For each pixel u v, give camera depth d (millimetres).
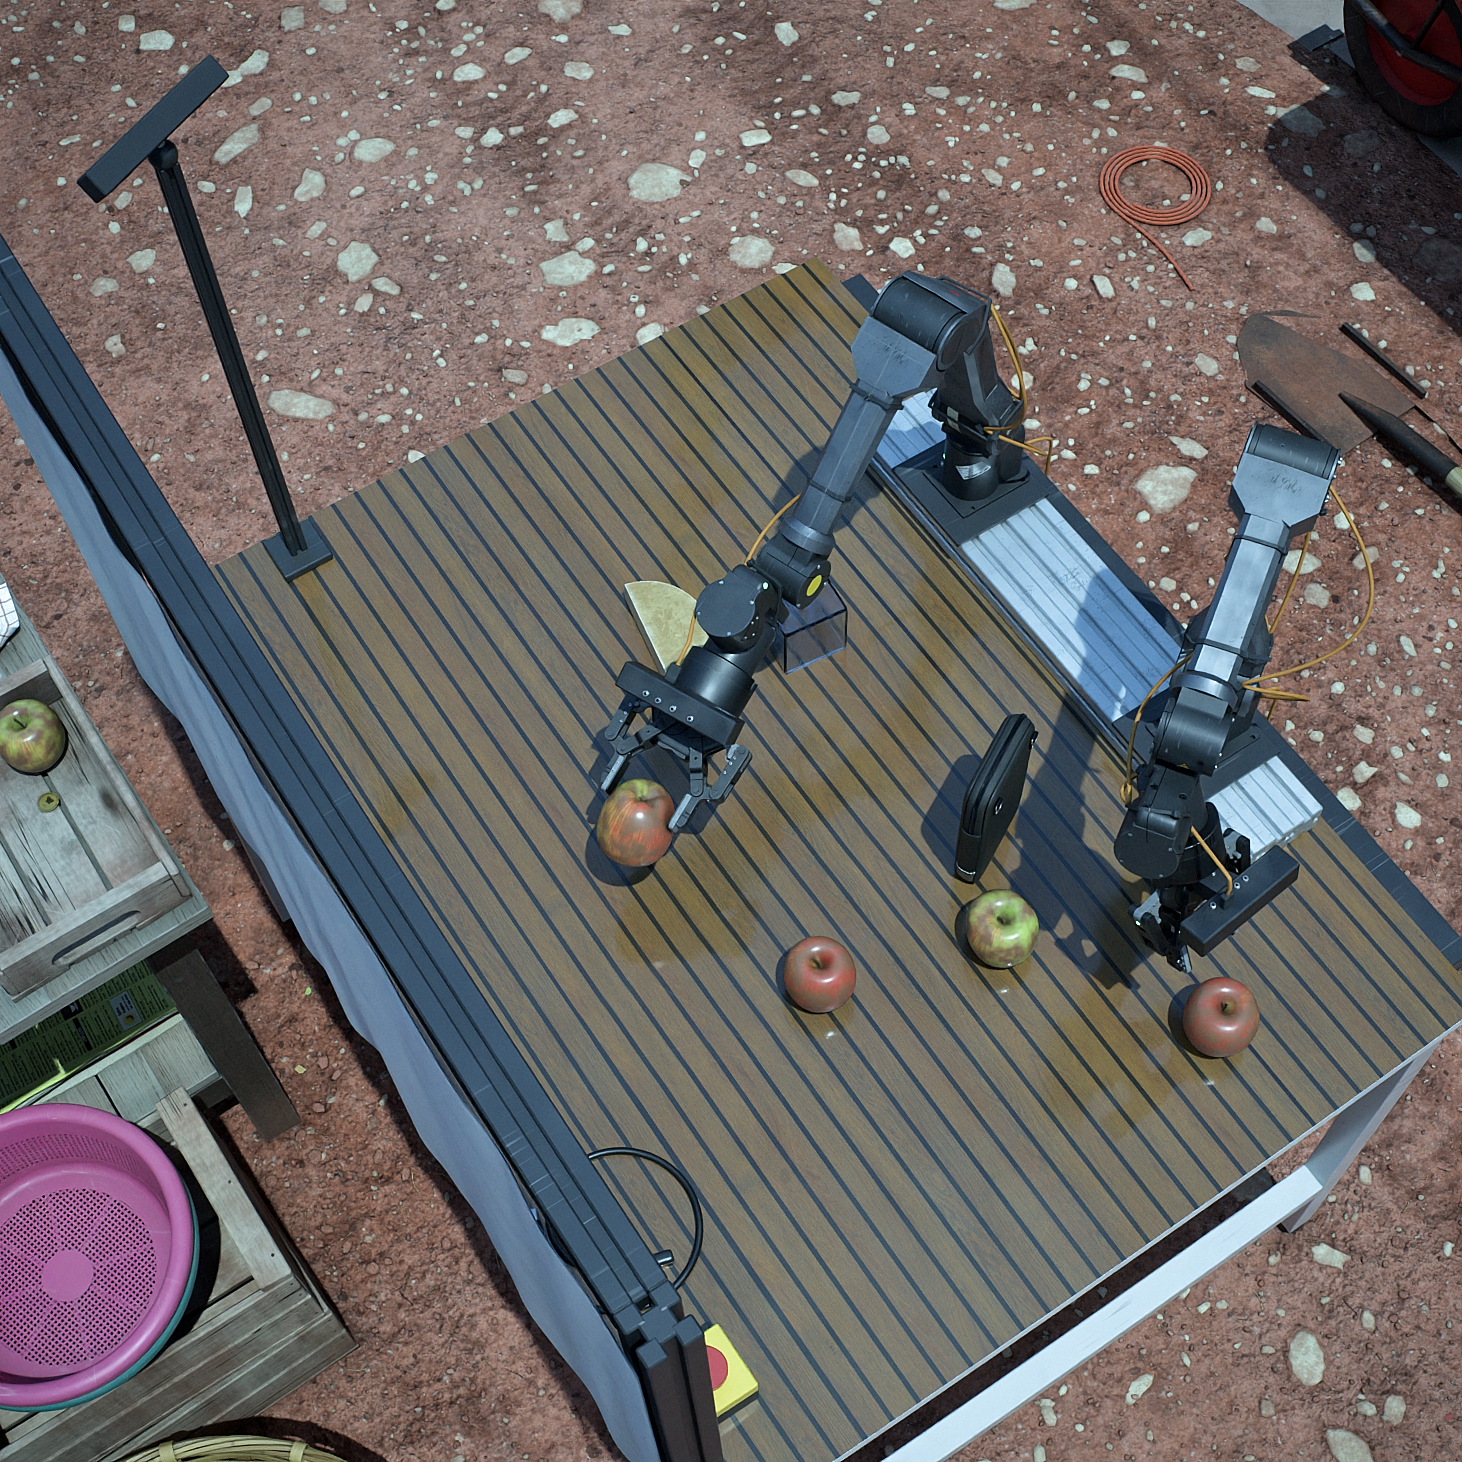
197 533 3315
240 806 1823
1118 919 2138
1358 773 3089
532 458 2428
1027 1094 2046
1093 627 2272
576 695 2271
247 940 2964
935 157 3711
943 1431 2414
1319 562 3278
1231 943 2124
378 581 2345
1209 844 1858
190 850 3037
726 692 2015
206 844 3041
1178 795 1791
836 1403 1899
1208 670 1793
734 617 1973
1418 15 3571
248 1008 2916
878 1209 1990
